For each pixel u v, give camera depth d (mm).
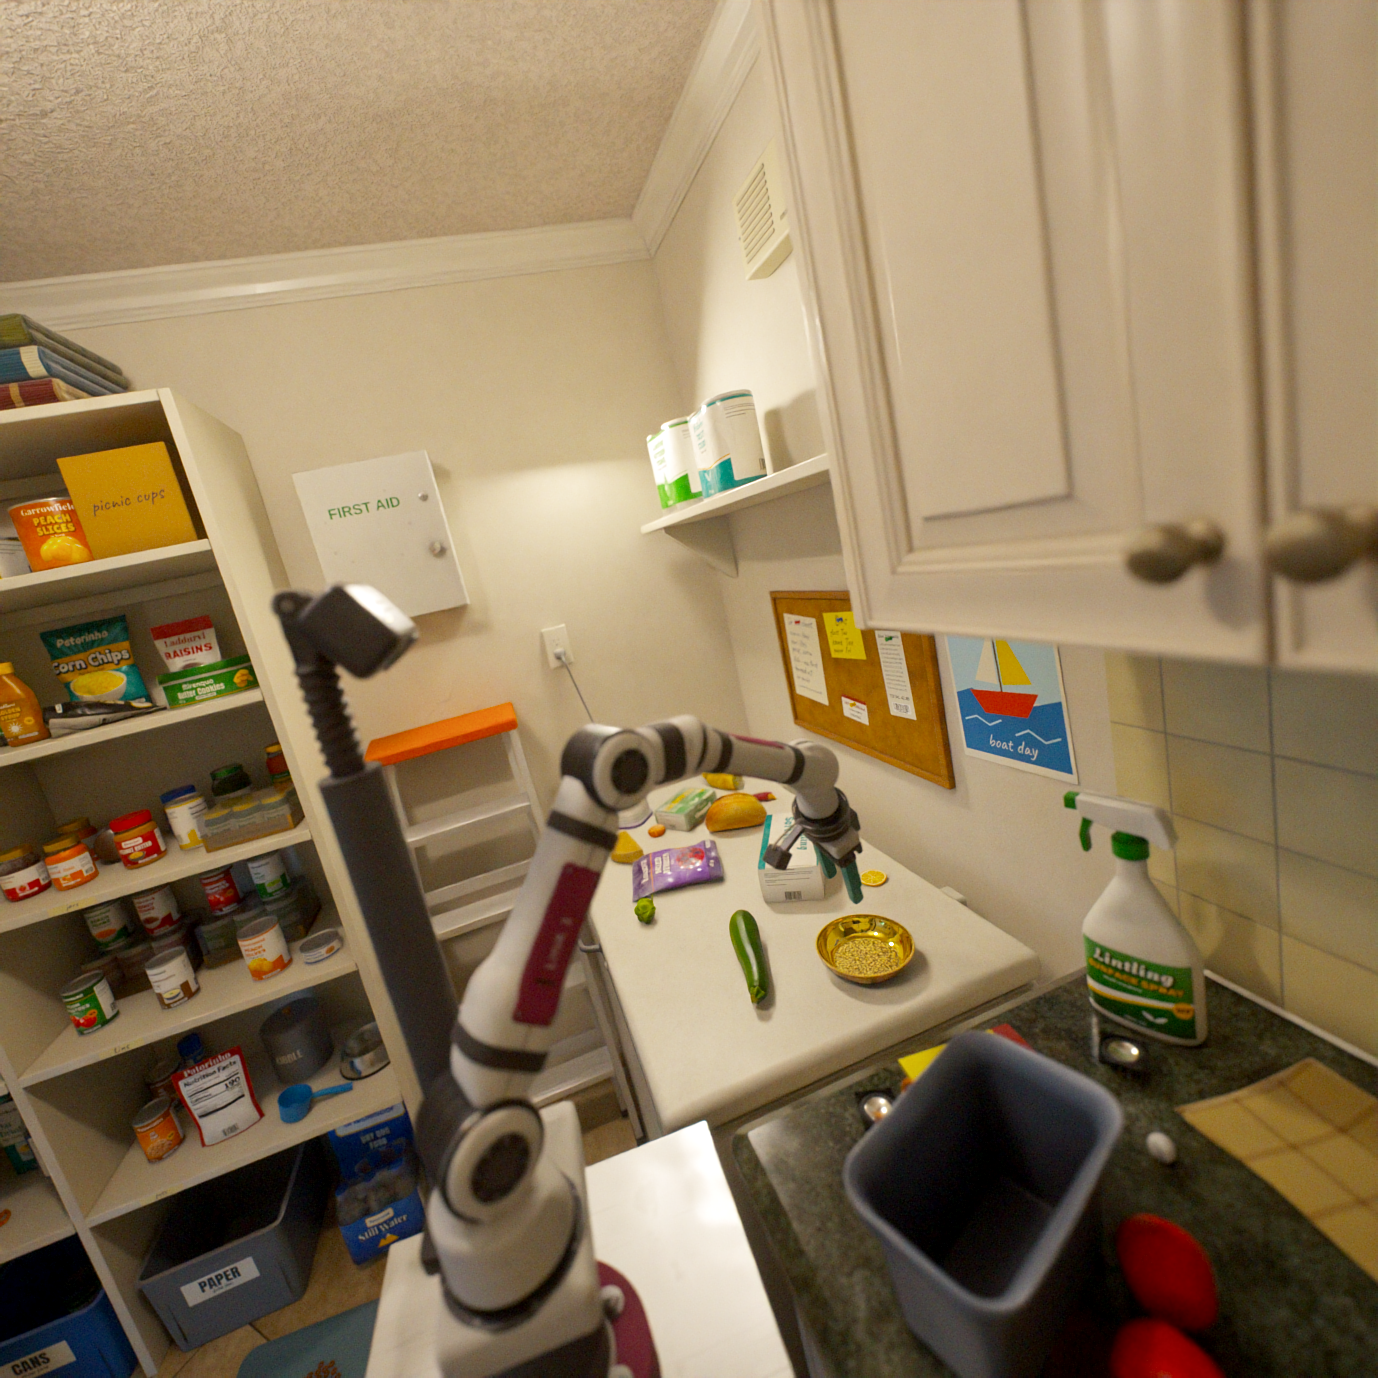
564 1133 589
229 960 1538
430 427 1669
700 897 1257
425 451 1554
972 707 1010
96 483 1216
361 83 1065
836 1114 678
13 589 1176
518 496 1748
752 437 1271
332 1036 1738
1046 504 409
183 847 1406
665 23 1087
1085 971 792
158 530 1250
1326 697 564
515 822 1856
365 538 1541
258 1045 1743
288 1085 1589
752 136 1176
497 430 1714
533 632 1804
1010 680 920
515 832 1860
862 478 582
